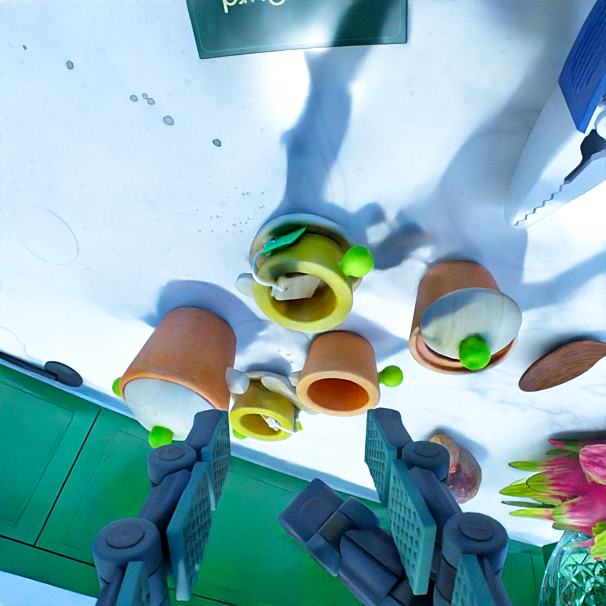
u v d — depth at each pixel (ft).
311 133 0.653
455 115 0.596
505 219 0.661
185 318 0.934
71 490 1.235
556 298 0.809
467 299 0.623
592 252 0.720
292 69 0.585
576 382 0.985
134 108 0.659
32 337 1.212
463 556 0.294
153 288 0.968
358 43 0.536
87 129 0.696
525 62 0.526
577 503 1.015
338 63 0.570
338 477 1.574
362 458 1.427
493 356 0.756
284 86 0.605
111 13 0.555
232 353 0.972
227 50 0.565
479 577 0.272
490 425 1.173
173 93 0.633
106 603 0.249
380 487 0.476
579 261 0.738
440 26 0.514
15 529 1.106
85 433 1.357
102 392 1.383
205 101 0.637
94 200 0.807
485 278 0.729
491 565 0.297
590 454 1.024
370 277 0.848
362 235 0.779
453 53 0.535
